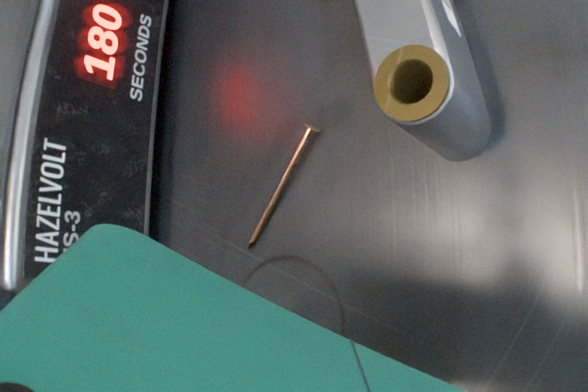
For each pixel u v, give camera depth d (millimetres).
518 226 155
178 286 56
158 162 276
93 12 225
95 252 51
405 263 179
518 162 158
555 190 149
